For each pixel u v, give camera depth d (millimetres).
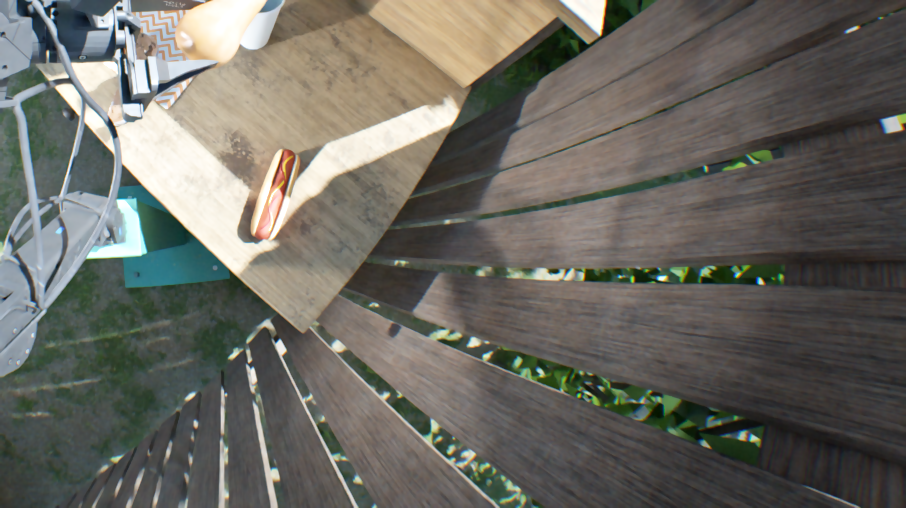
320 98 622
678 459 70
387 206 537
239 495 384
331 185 558
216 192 564
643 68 311
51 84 306
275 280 502
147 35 663
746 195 119
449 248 542
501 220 454
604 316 187
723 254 117
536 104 575
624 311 172
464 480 180
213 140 600
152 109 628
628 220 226
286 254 518
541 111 543
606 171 298
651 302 153
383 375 415
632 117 301
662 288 151
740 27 173
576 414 148
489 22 476
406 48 655
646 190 222
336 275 498
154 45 660
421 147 573
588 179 322
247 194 560
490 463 175
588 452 118
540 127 511
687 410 353
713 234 132
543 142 474
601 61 423
